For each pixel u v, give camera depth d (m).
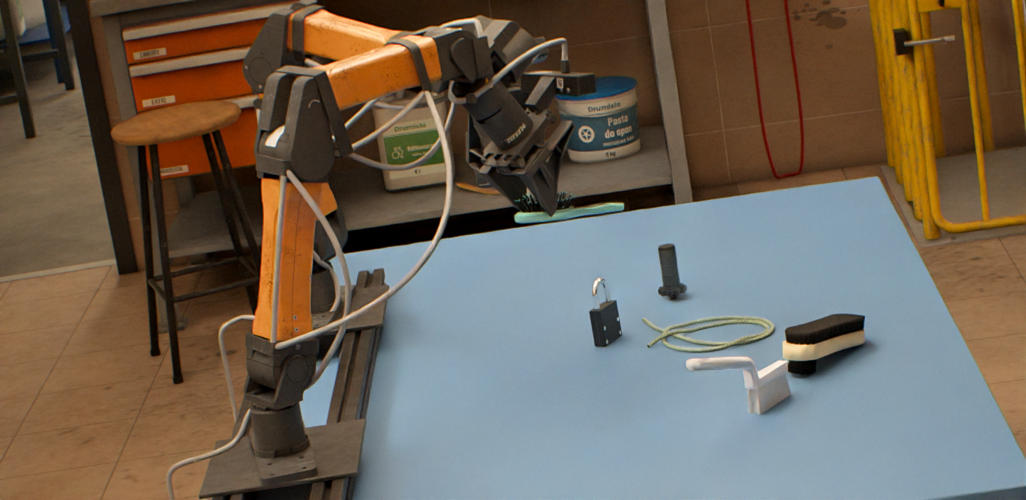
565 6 7.215
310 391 3.640
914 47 6.357
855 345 3.457
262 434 3.221
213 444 5.918
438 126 3.202
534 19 7.227
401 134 6.927
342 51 3.611
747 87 7.306
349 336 3.717
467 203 6.771
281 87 3.166
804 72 7.293
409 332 3.832
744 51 7.269
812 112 7.335
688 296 3.799
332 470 3.183
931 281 3.703
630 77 7.291
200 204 7.213
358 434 3.294
